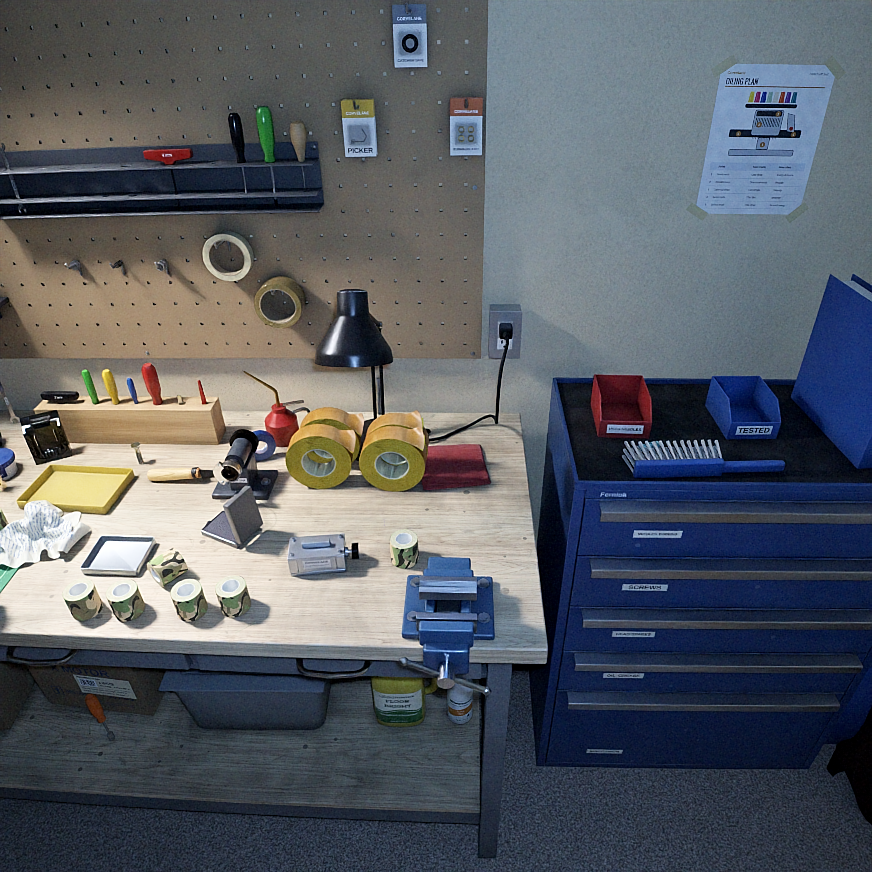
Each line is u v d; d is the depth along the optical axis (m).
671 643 1.462
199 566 1.192
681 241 1.372
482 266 1.400
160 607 1.112
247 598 1.095
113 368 1.608
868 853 1.556
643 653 1.484
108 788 1.494
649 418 1.336
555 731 1.676
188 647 1.065
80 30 1.174
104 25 1.168
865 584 1.335
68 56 1.199
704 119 1.236
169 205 1.350
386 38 1.166
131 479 1.403
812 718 1.606
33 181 1.331
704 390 1.503
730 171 1.287
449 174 1.296
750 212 1.330
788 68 1.178
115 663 1.193
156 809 1.690
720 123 1.238
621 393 1.441
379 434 1.306
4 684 1.607
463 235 1.364
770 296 1.430
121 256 1.420
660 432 1.365
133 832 1.641
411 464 1.318
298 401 1.492
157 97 1.236
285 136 1.268
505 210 1.353
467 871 1.559
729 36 1.156
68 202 1.354
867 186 1.288
